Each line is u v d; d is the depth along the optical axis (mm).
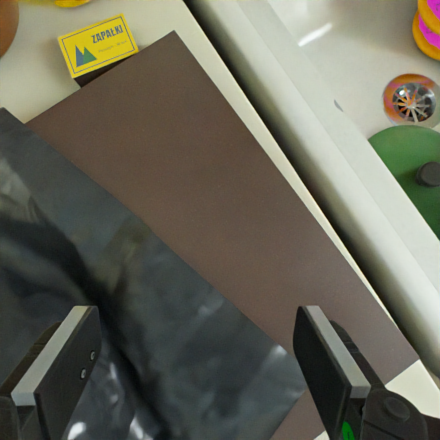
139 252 171
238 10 228
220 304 171
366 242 199
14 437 55
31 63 223
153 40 223
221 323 167
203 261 179
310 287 175
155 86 197
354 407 69
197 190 186
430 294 190
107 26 208
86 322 92
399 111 400
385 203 204
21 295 161
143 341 166
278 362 164
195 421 161
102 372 174
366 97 397
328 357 80
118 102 196
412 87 405
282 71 220
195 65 199
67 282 191
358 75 402
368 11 409
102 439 150
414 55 404
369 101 396
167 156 190
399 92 411
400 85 398
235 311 171
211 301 170
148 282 167
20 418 64
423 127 375
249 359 163
